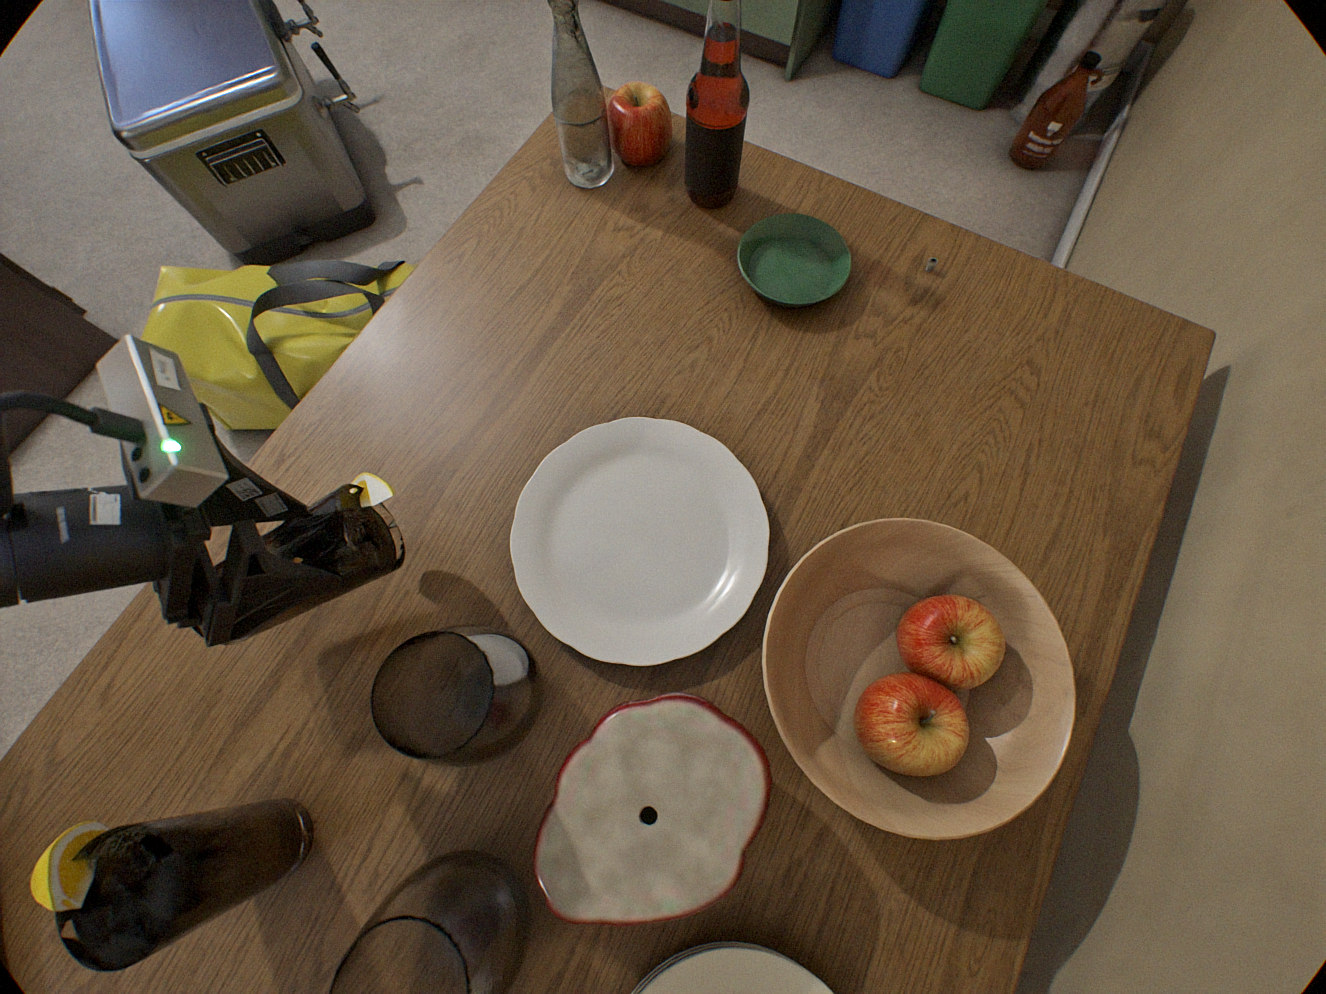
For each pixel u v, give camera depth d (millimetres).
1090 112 1654
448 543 531
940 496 541
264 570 324
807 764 404
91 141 1727
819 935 431
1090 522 532
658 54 1817
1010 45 1539
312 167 1387
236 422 1346
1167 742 457
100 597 1274
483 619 509
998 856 446
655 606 504
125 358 274
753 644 500
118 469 1374
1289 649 399
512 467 555
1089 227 1408
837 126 1709
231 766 472
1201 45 1266
